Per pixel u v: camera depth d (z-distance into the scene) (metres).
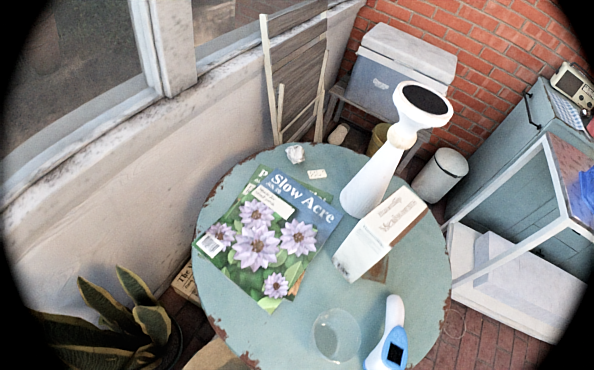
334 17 1.155
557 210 1.168
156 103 0.586
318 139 1.475
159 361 0.724
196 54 0.654
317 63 1.108
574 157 0.805
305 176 0.690
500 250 1.145
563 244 1.250
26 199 0.387
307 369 0.428
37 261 0.455
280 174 0.666
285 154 0.725
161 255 0.923
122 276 0.402
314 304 0.499
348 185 0.634
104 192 0.554
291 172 0.689
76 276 0.580
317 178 0.690
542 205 1.205
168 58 0.534
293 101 1.055
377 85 1.363
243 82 0.828
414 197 0.467
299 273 0.521
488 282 1.040
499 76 1.342
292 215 0.599
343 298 0.516
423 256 0.608
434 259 0.608
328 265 0.553
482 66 1.358
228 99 0.816
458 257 1.201
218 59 0.726
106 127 0.505
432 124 0.405
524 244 0.754
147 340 0.810
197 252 0.517
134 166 0.602
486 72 1.365
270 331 0.456
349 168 0.738
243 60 0.762
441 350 1.126
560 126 0.956
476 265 1.171
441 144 1.774
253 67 0.792
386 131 1.783
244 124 0.994
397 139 0.473
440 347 1.134
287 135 1.167
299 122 1.234
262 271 0.510
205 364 0.593
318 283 0.526
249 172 0.664
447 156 1.450
